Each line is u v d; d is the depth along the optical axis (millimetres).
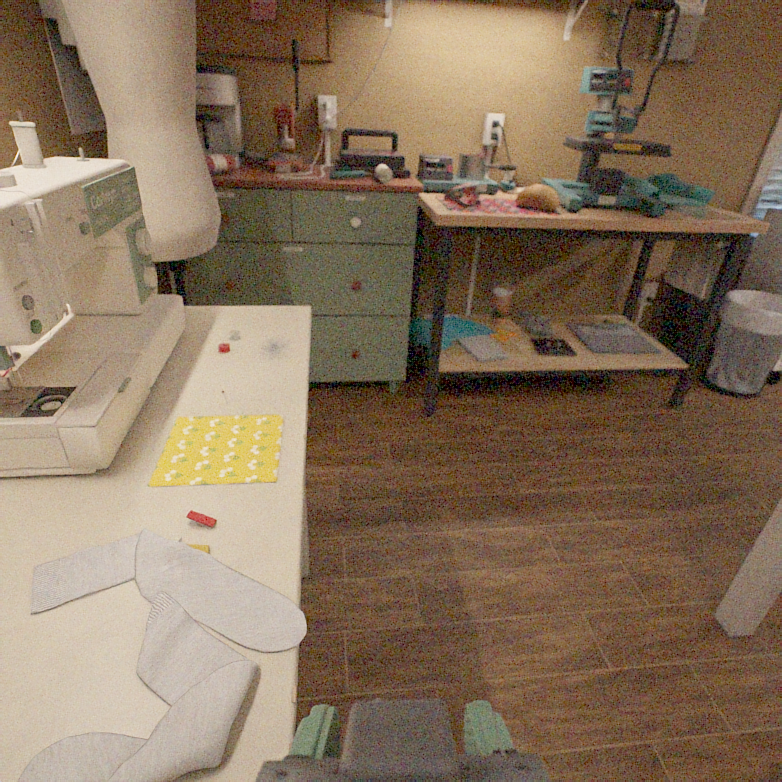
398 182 1768
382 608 1287
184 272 1795
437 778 134
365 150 1928
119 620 418
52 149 1134
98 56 886
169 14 898
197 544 481
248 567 471
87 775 323
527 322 2348
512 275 2452
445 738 145
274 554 486
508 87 2041
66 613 421
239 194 1689
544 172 2226
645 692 1136
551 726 1063
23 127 593
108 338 700
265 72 1915
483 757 171
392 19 1881
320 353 2021
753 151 2294
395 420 2034
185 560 458
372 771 134
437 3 1874
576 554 1475
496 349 2093
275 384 763
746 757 1035
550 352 2108
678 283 2256
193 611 426
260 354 846
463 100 2045
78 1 838
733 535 1573
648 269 2524
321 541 1469
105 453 550
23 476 561
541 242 2386
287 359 835
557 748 1027
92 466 552
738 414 2210
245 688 365
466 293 2470
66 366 626
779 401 2331
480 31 1934
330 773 165
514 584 1372
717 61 2090
